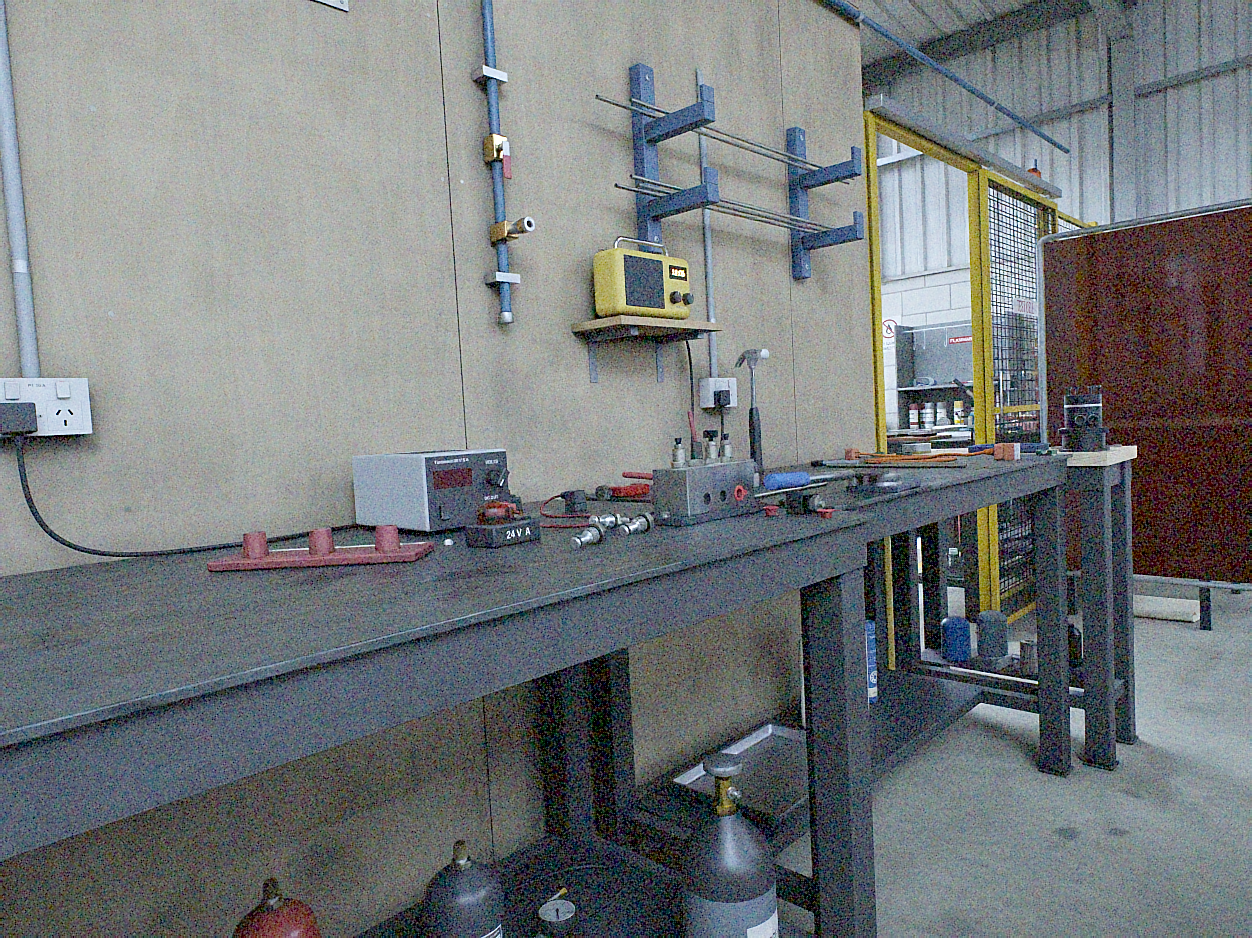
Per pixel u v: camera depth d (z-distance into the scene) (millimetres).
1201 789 2168
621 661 1793
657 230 1971
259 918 1072
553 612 788
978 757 2438
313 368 1393
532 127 1737
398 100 1508
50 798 498
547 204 1767
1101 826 2010
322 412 1404
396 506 1281
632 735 1819
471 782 1627
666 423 2049
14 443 1055
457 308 1604
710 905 1156
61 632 720
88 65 1156
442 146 1577
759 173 2338
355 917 1449
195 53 1257
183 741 551
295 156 1370
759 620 2340
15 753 485
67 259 1138
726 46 2225
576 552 1009
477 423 1636
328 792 1413
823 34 2589
